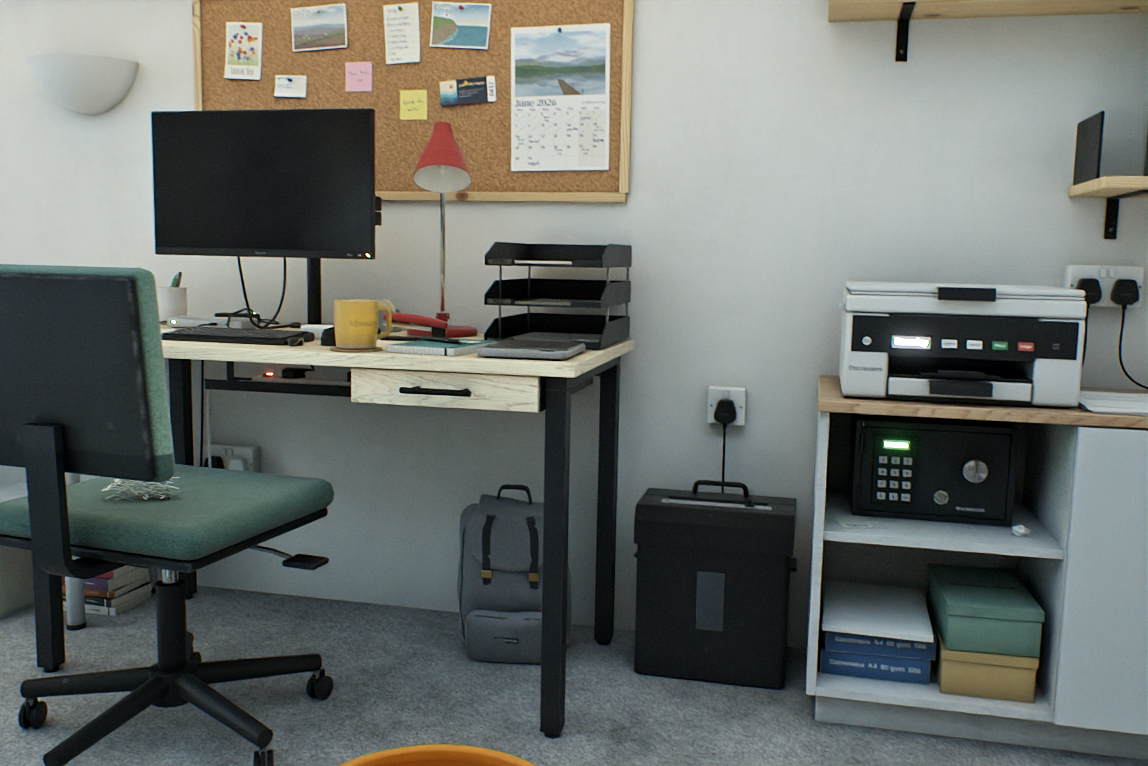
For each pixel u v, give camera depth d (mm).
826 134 2294
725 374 2407
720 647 2212
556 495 1895
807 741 1966
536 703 2108
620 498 2500
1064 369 1856
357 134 2191
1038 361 1865
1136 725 1860
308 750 1891
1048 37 2170
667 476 2467
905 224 2278
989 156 2222
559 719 1944
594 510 2519
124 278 1515
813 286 2338
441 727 1993
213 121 2265
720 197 2364
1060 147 2188
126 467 1588
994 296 1847
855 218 2301
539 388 1859
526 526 2250
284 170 2239
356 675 2229
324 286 2616
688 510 2203
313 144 2217
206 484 1942
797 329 2358
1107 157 2170
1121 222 2178
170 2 2625
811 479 2389
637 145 2394
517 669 2279
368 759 1154
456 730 1982
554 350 1882
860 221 2299
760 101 2319
